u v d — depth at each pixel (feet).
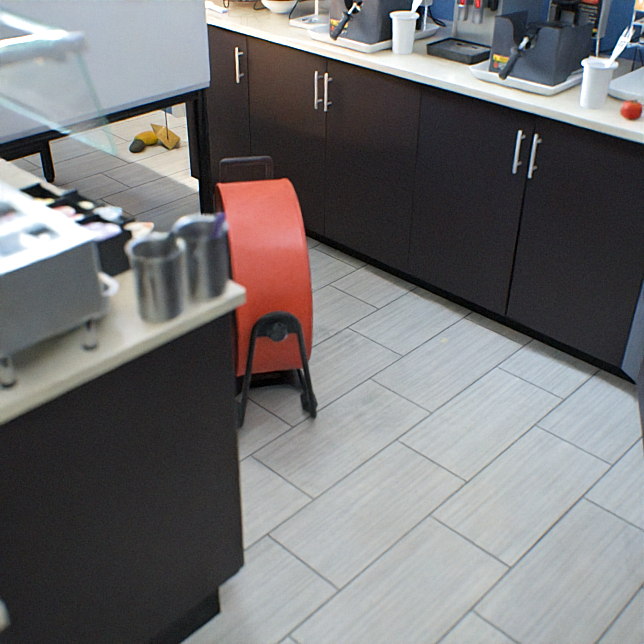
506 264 10.432
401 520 8.255
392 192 11.296
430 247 11.203
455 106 10.050
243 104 12.724
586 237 9.501
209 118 13.433
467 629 7.210
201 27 10.627
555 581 7.656
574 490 8.640
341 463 8.931
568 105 9.208
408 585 7.592
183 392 5.860
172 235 5.099
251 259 8.342
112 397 5.387
